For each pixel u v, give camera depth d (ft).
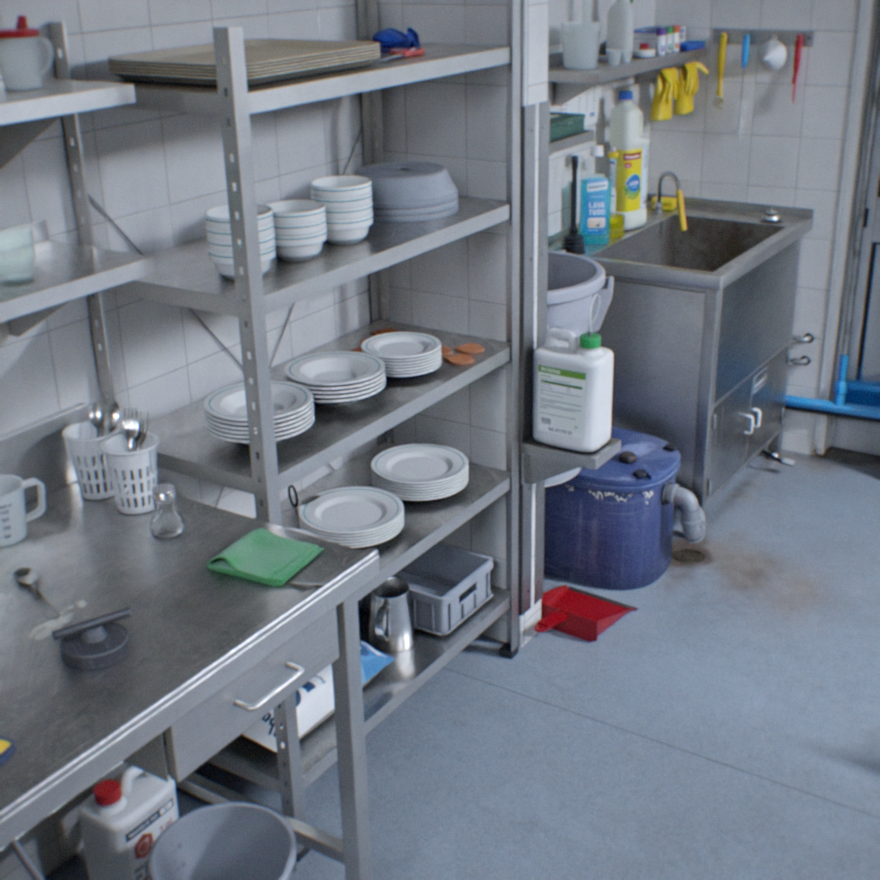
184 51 8.050
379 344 9.601
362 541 9.247
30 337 7.704
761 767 9.706
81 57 7.611
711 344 12.368
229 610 6.560
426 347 9.501
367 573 7.035
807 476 14.749
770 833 9.003
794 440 15.386
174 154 8.433
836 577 12.476
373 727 9.393
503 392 10.513
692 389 12.664
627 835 9.015
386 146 10.314
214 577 6.899
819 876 8.588
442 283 10.476
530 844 8.949
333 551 7.157
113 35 7.787
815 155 14.052
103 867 8.202
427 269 10.513
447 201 9.181
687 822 9.132
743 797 9.379
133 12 7.889
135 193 8.202
